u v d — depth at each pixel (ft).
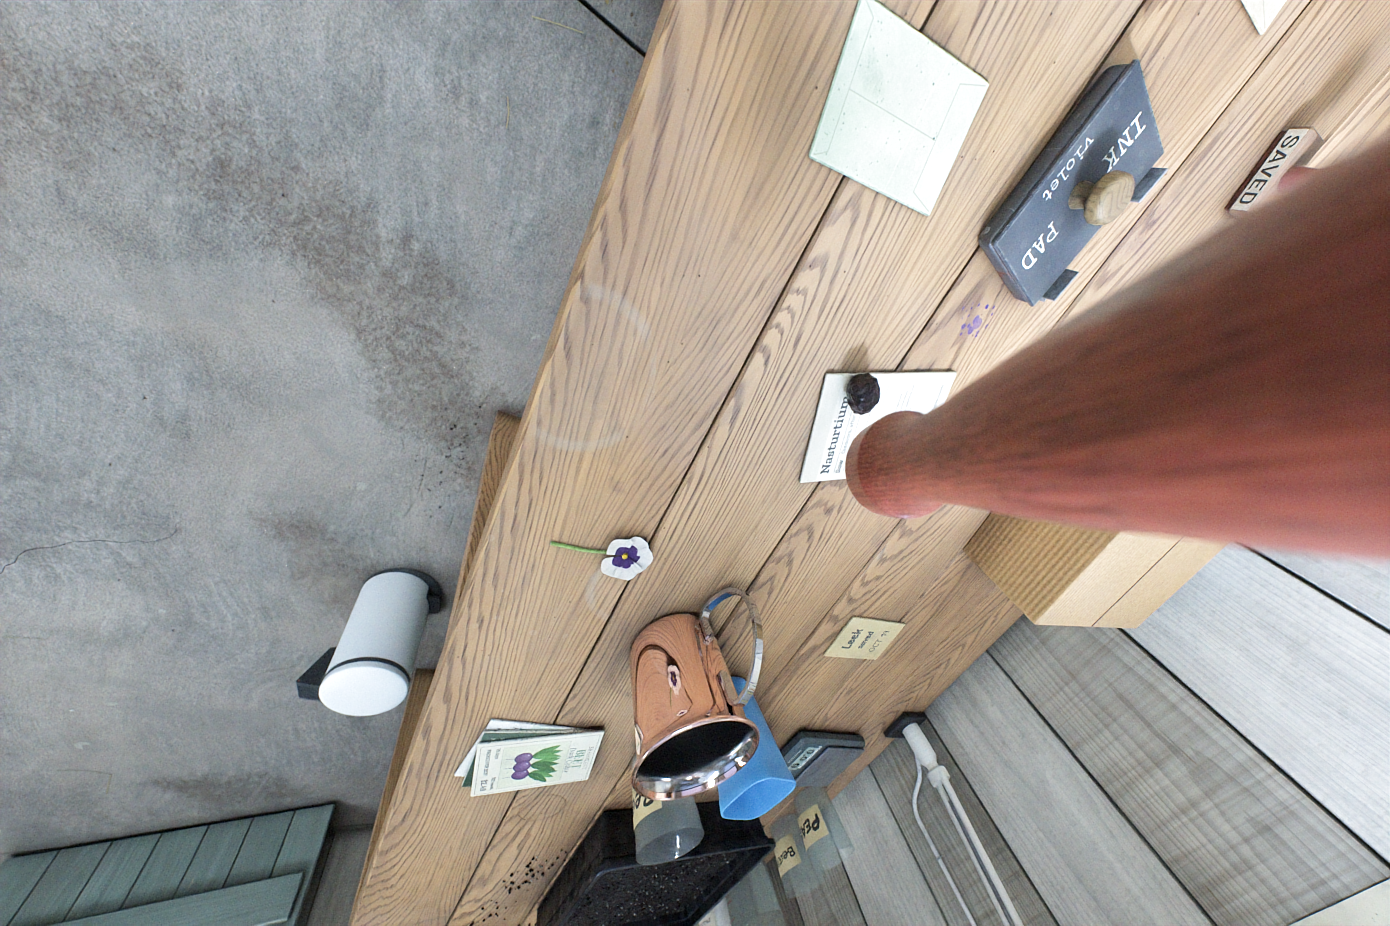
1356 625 1.290
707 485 1.048
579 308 0.759
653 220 0.722
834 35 0.663
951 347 1.043
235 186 2.371
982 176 0.847
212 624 3.638
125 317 2.515
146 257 2.413
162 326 2.581
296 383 2.924
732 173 0.720
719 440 0.990
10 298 2.346
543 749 1.364
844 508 1.232
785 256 0.815
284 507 3.317
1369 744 1.228
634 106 0.651
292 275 2.631
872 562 1.404
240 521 3.278
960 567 1.581
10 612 3.146
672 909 2.266
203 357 2.711
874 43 0.677
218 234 2.448
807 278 0.852
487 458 2.896
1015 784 1.874
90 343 2.529
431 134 2.487
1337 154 1.079
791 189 0.758
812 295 0.874
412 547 3.801
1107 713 1.689
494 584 1.015
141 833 4.623
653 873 1.894
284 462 3.154
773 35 0.642
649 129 0.658
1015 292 0.979
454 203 2.675
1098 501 0.194
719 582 1.243
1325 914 1.219
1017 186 0.868
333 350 2.888
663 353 0.844
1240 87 0.907
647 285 0.772
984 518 1.458
